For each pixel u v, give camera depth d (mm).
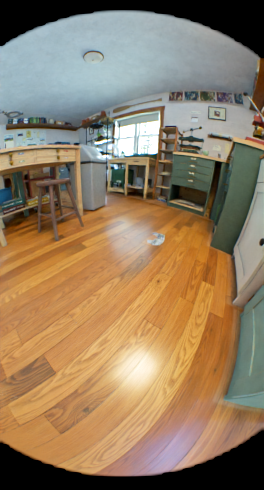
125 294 550
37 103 1425
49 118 2251
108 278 630
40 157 784
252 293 375
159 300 523
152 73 896
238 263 571
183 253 843
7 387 135
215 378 208
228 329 356
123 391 220
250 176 531
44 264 681
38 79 711
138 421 134
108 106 2193
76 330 388
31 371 220
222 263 745
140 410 165
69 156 981
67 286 564
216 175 1683
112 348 344
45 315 417
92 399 191
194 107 1293
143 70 849
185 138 1457
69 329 387
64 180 815
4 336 287
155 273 672
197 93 1063
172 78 925
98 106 2163
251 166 496
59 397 175
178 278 638
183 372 257
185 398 178
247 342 226
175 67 646
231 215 738
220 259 786
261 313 244
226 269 689
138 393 214
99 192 1565
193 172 1510
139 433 97
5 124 1518
